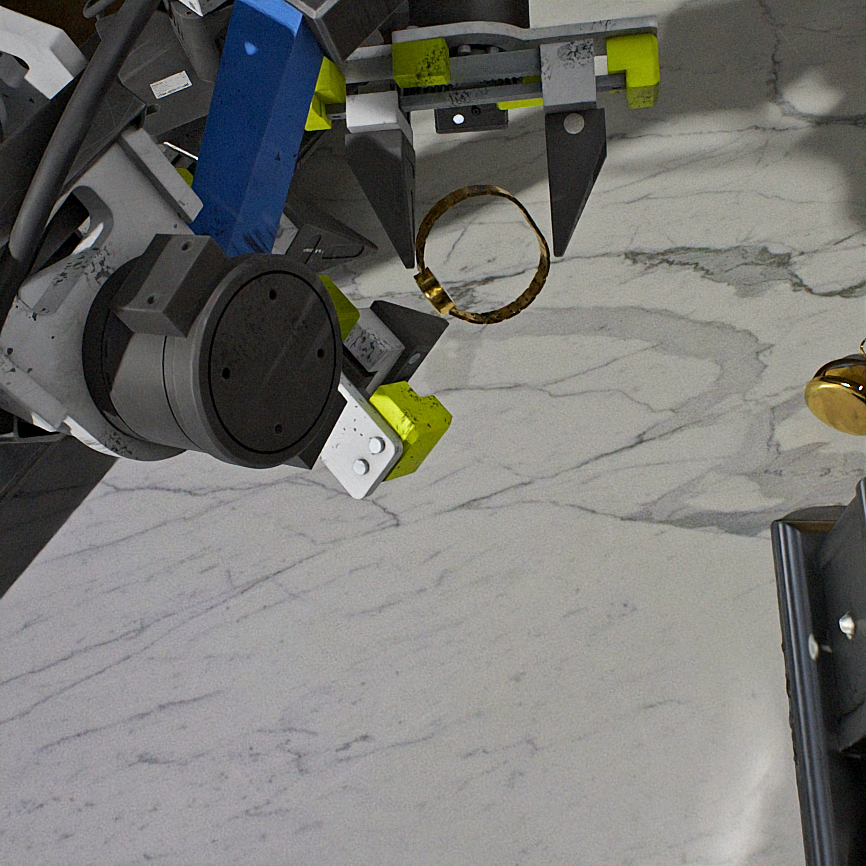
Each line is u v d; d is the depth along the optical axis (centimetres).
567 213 48.9
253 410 28.7
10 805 60.1
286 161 34.9
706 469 66.3
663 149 77.8
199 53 75.4
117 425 30.4
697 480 66.0
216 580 65.3
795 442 66.7
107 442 30.6
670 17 83.6
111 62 24.5
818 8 83.0
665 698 60.3
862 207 74.3
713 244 73.8
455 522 65.9
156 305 26.5
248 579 65.2
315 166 79.3
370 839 58.0
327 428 31.8
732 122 78.5
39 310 29.0
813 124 77.9
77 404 29.6
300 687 62.0
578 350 70.8
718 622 62.0
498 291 73.3
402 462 38.6
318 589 64.6
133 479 68.7
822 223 74.0
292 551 65.8
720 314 71.3
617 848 56.9
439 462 67.8
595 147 48.0
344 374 40.9
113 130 27.5
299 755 60.2
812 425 67.2
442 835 57.8
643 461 66.9
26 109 30.1
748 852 56.4
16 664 63.7
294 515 66.8
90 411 30.0
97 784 60.3
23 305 27.9
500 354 71.0
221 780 59.9
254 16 32.4
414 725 60.5
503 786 58.7
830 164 76.2
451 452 68.1
